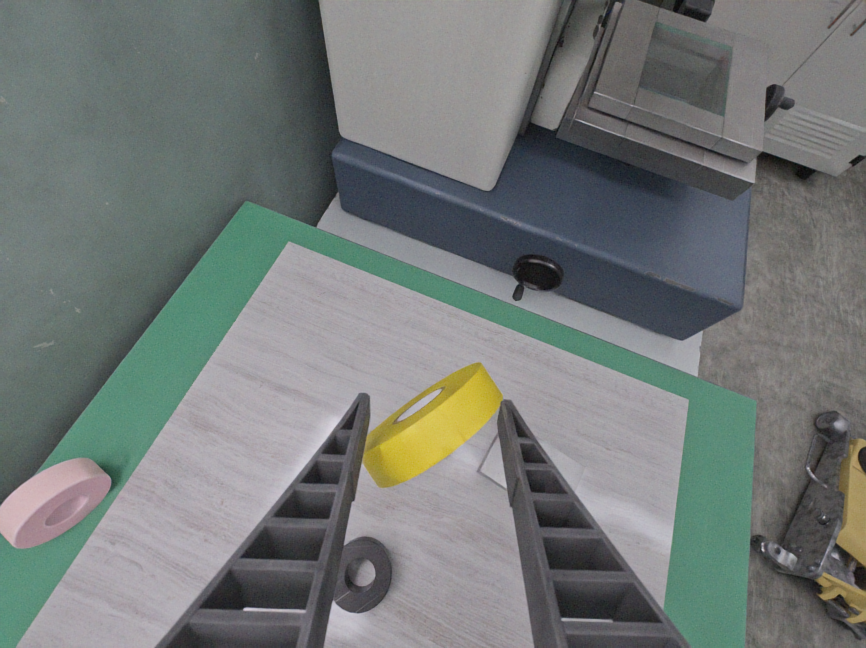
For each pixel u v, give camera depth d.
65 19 0.280
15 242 0.302
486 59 0.429
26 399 0.357
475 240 0.655
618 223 0.603
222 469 0.394
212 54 0.405
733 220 0.627
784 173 1.796
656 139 0.501
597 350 0.483
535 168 0.631
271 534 0.129
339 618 0.355
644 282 0.590
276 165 0.580
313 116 0.623
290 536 0.130
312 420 0.420
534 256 0.600
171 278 0.468
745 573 0.401
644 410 0.458
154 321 0.447
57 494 0.319
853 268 1.614
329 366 0.444
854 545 1.054
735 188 0.502
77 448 0.390
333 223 0.733
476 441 0.427
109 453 0.391
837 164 1.639
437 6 0.402
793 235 1.654
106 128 0.334
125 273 0.406
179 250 0.464
